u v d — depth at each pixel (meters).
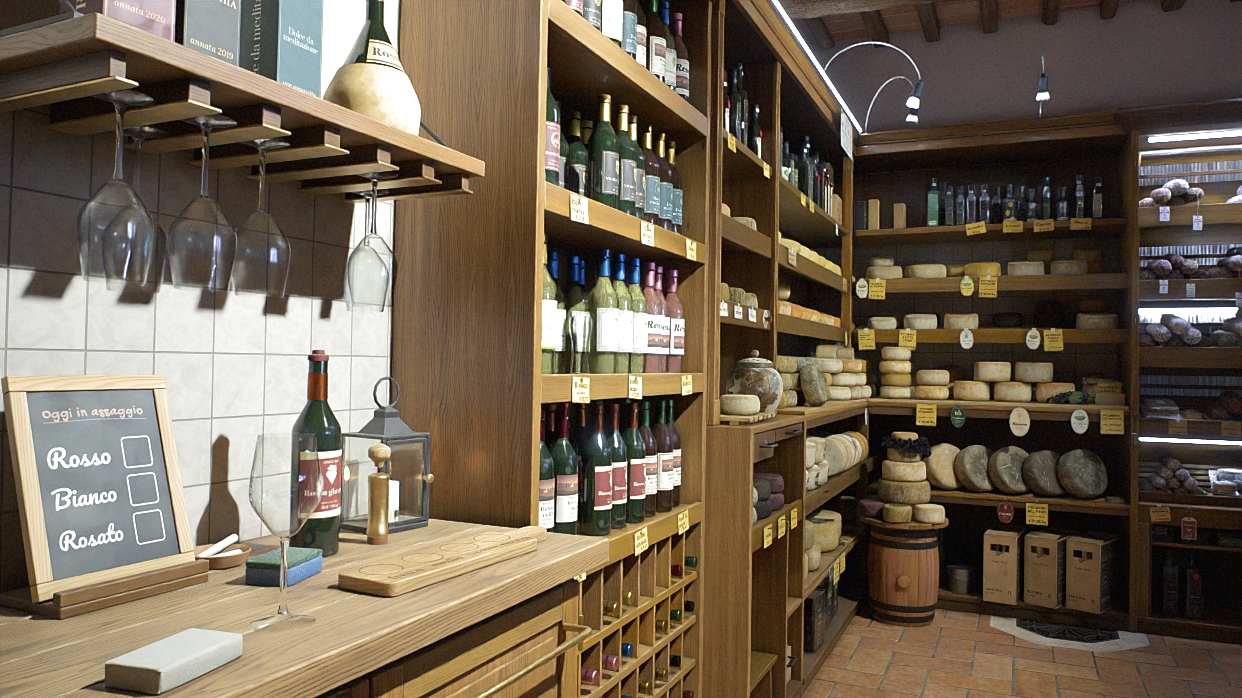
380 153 1.286
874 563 4.033
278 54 1.267
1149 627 3.870
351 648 0.904
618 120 2.109
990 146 4.325
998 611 4.130
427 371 1.696
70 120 1.064
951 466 4.303
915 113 4.155
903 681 3.256
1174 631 3.829
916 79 4.897
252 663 0.841
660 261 2.521
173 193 1.277
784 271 4.525
